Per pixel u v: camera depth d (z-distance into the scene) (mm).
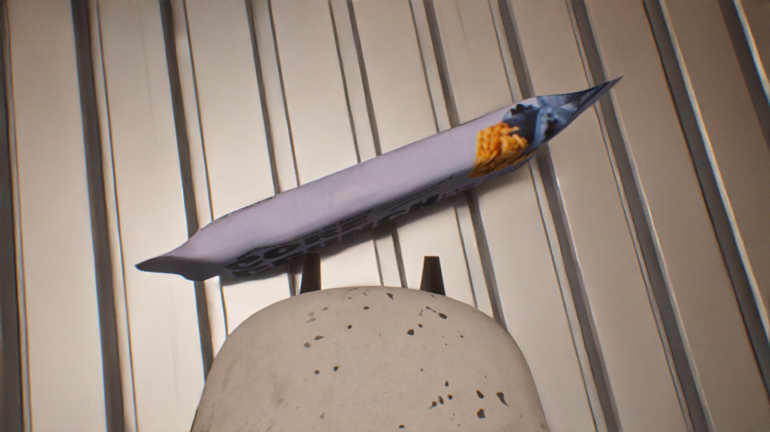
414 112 225
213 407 98
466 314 111
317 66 226
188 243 152
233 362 104
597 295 214
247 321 114
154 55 222
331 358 95
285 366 96
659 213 223
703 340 213
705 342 213
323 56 227
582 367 219
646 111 232
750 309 223
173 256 148
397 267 223
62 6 223
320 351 97
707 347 213
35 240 203
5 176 215
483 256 219
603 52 237
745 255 222
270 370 97
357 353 96
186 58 235
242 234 156
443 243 214
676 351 219
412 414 87
